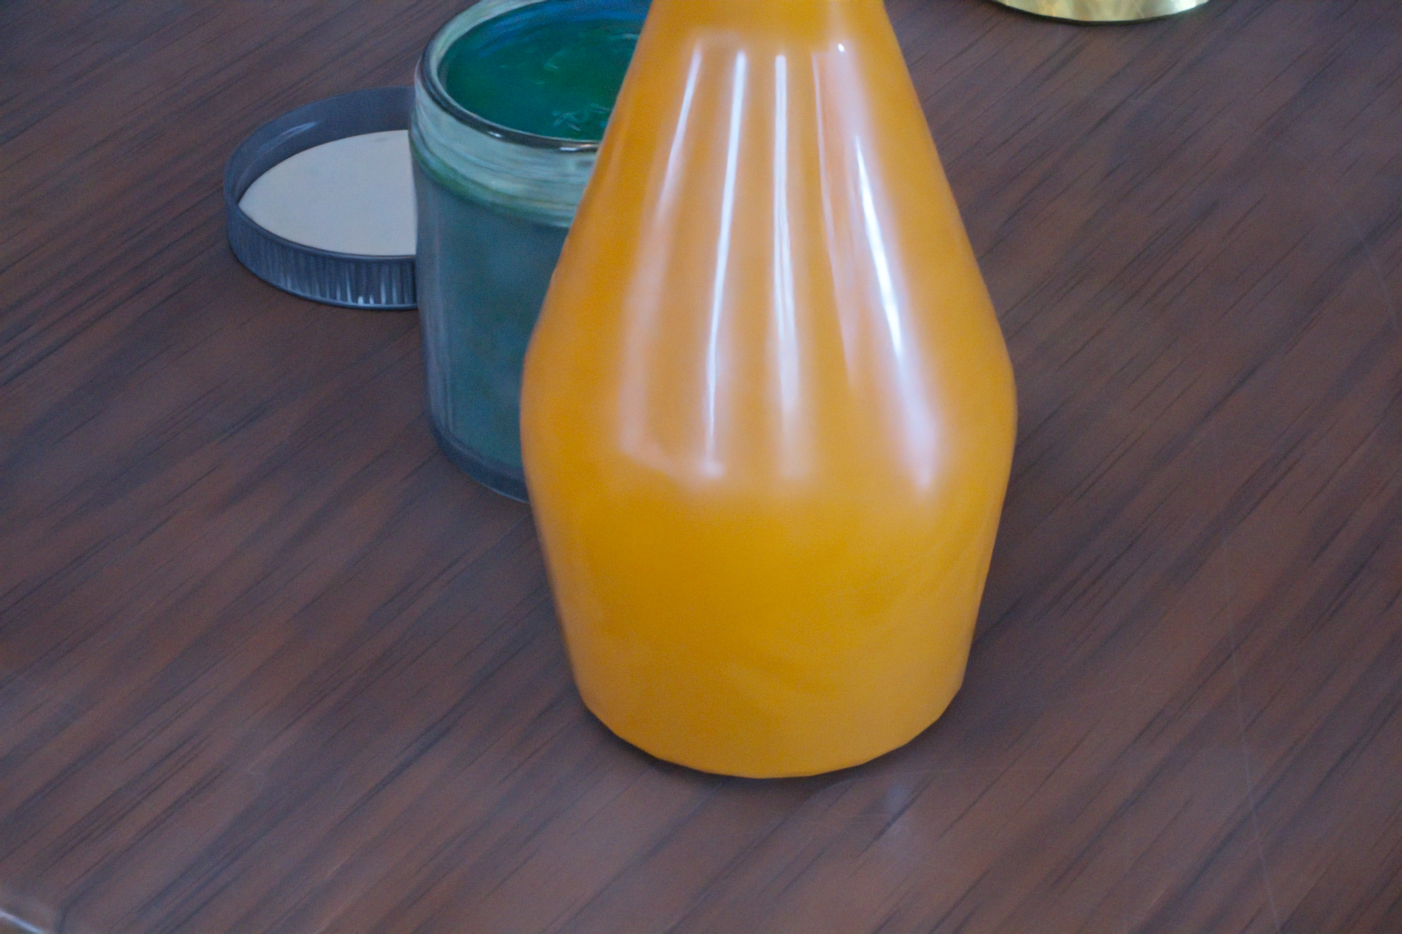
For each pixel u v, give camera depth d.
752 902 0.507
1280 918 0.502
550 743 0.538
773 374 0.487
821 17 0.475
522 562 0.577
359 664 0.554
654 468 0.494
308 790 0.529
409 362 0.627
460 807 0.525
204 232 0.666
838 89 0.479
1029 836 0.518
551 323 0.508
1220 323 0.635
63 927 0.505
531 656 0.556
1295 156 0.686
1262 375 0.621
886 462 0.494
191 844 0.518
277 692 0.549
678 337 0.489
